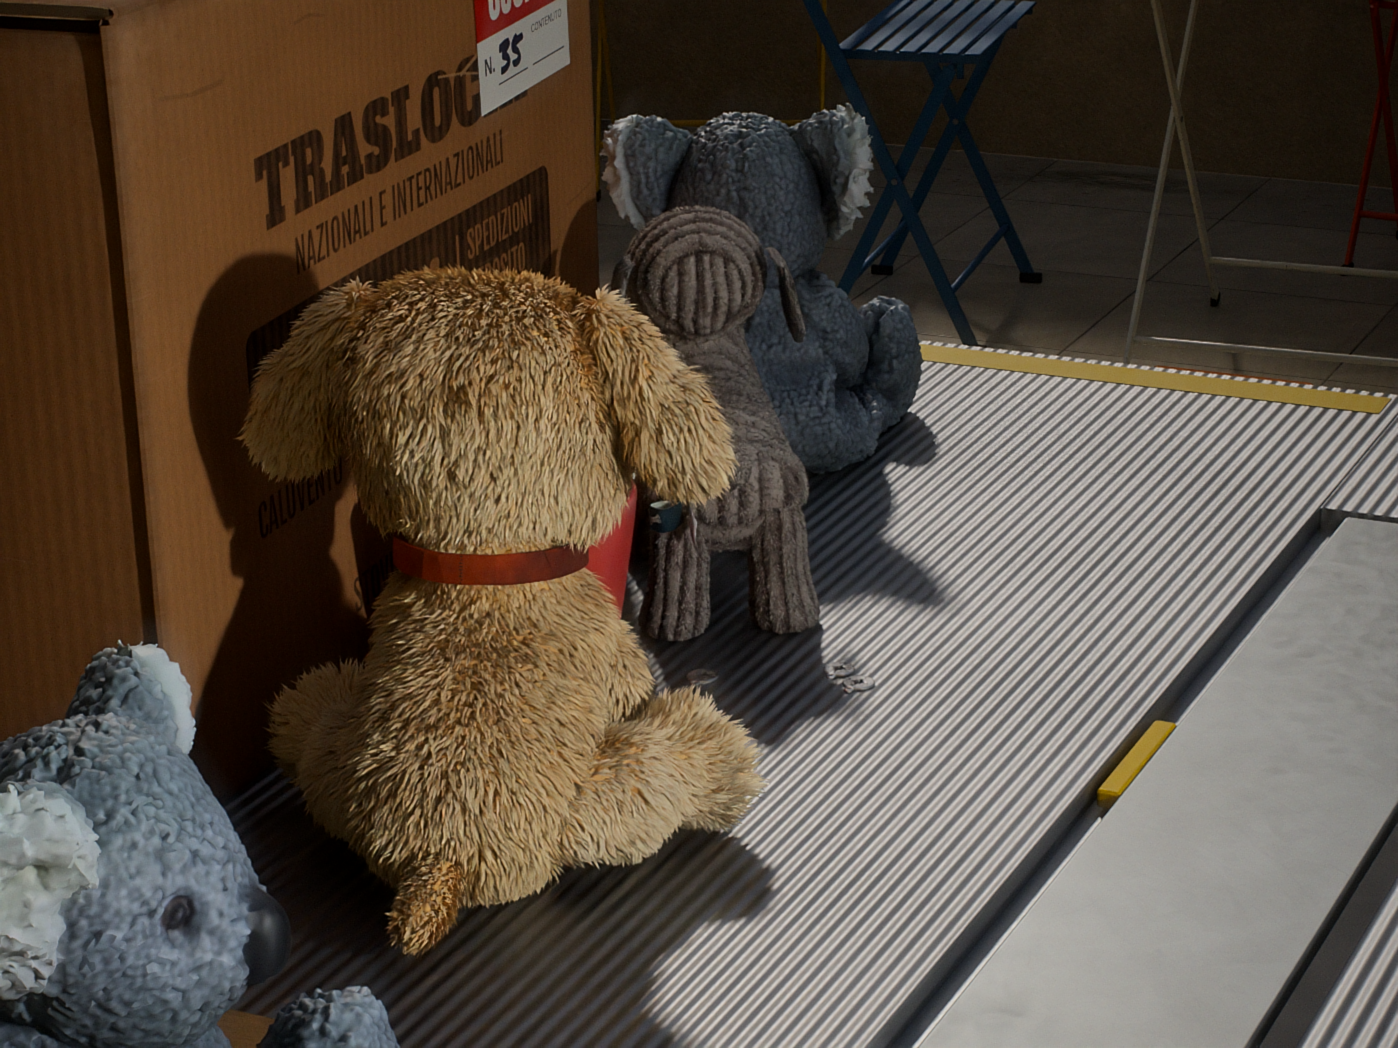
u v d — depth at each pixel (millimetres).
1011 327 4907
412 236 1478
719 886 1284
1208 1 5659
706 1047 1164
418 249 1485
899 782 1371
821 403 1706
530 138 1584
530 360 1210
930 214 5542
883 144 4708
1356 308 4955
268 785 1384
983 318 4955
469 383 1215
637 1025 1180
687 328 1573
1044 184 5715
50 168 1252
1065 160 5874
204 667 1337
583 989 1207
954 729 1421
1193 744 1402
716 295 1568
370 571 1475
